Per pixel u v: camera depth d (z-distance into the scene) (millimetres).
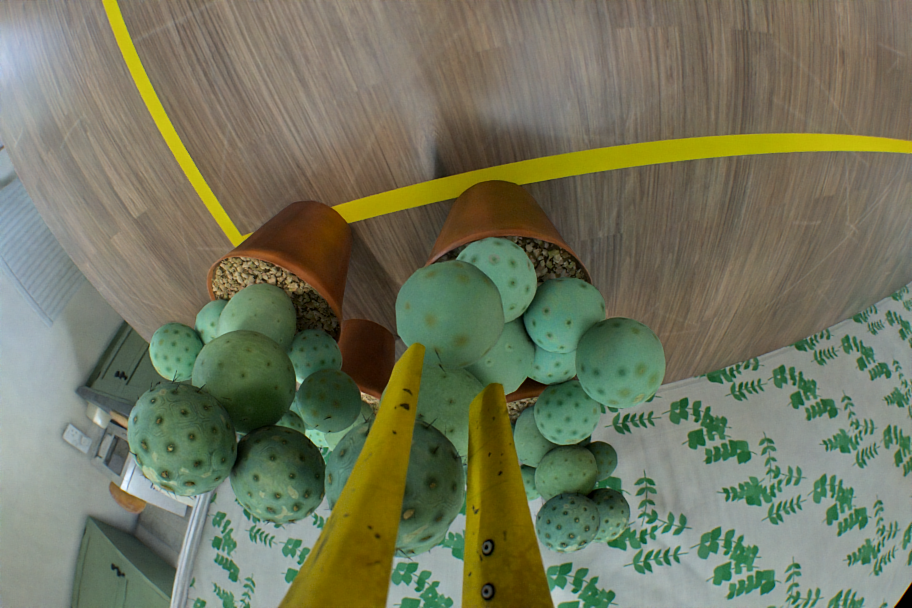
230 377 94
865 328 216
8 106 103
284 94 153
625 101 144
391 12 125
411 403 61
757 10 85
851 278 197
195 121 161
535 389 214
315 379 138
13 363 522
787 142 132
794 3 69
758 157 146
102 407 766
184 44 125
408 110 160
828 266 193
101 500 747
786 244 187
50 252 777
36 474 454
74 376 852
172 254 245
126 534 752
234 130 167
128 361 913
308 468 92
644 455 294
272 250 146
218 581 269
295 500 84
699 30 107
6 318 523
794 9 71
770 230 181
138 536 821
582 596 203
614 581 203
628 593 187
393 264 236
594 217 196
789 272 207
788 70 101
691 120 143
